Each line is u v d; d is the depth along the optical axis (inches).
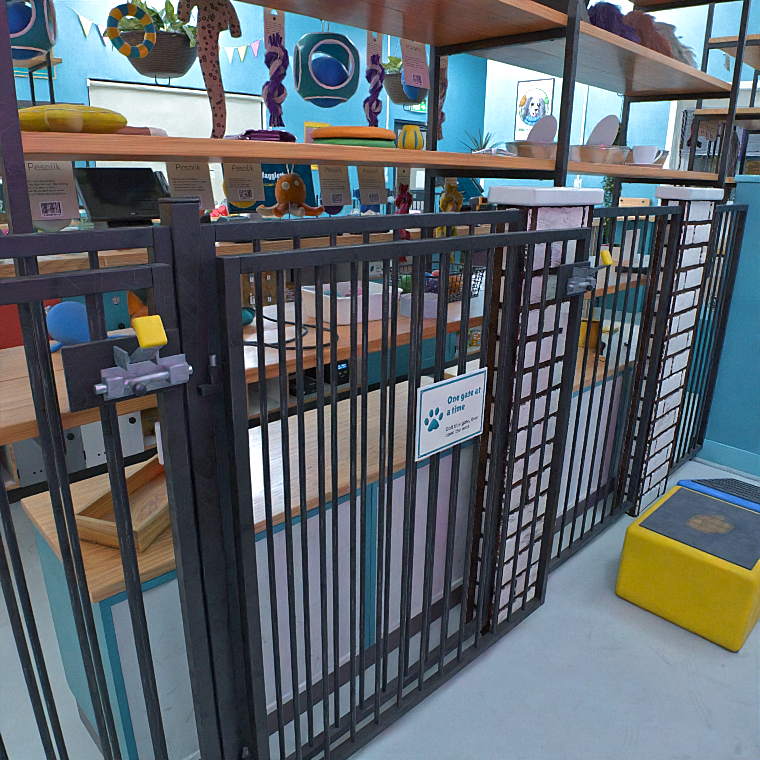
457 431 49.24
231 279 32.11
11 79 28.14
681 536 68.46
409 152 49.09
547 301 58.36
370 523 57.04
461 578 71.71
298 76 65.44
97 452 97.53
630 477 89.99
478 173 71.43
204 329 33.49
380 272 137.14
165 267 28.71
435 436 47.38
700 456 111.99
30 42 42.68
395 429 65.31
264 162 53.77
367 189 70.78
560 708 58.02
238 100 288.83
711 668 62.74
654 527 70.27
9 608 27.63
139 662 33.43
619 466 84.30
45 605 70.45
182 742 47.56
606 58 75.04
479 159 55.41
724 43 124.84
